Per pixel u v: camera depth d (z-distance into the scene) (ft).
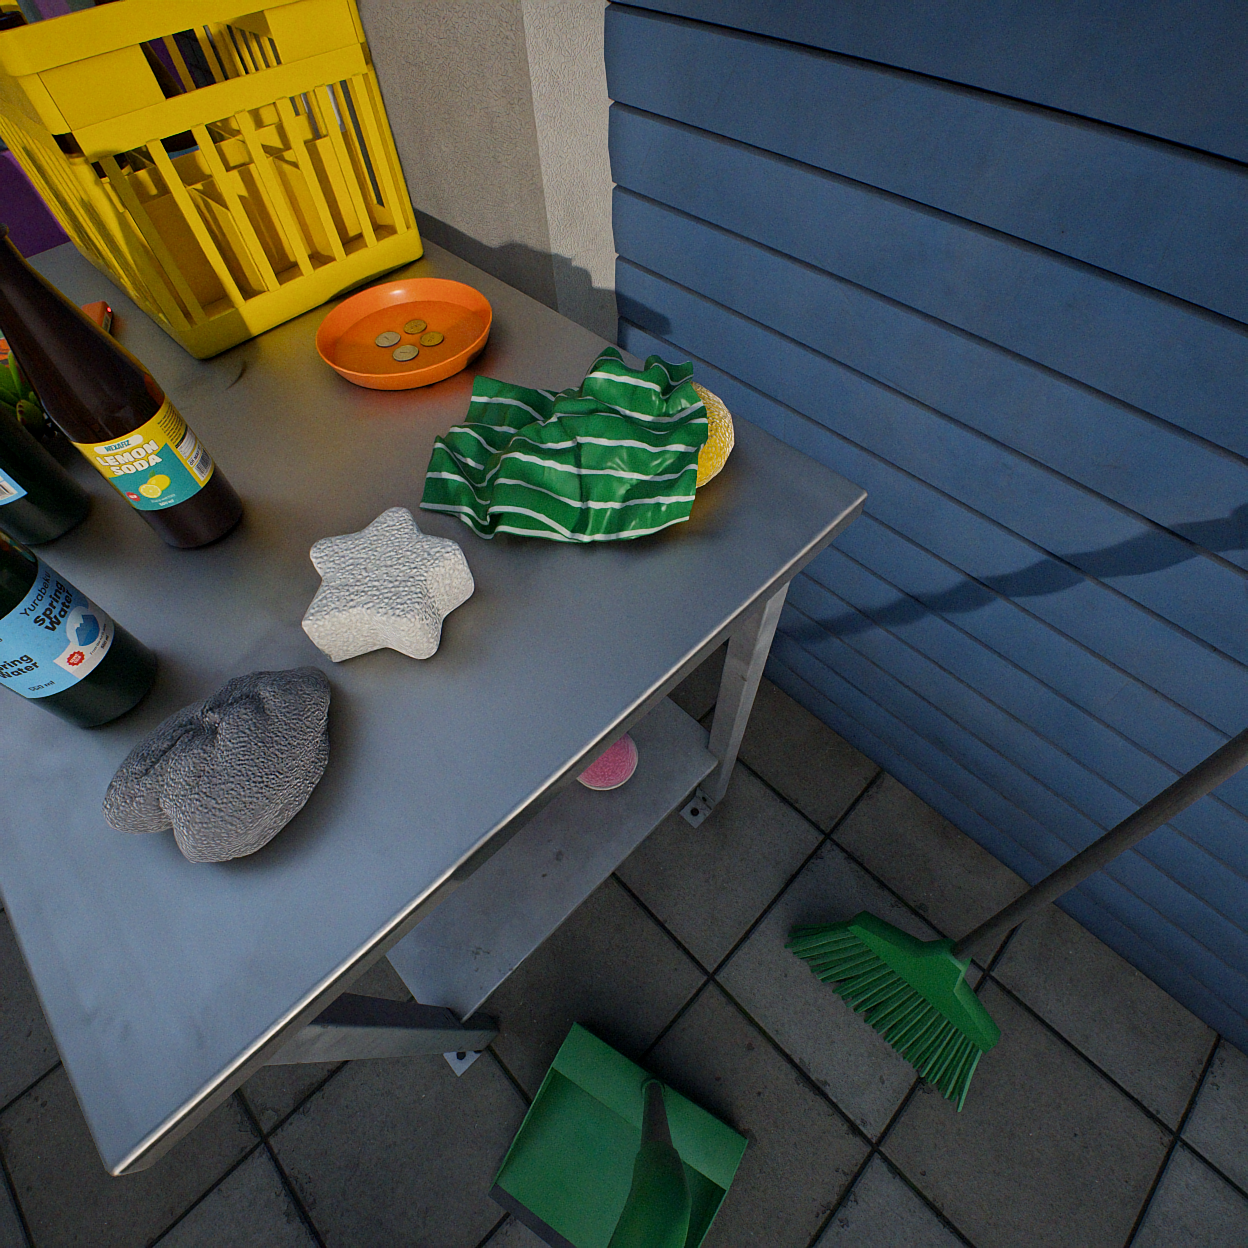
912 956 2.611
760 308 2.327
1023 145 1.467
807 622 3.336
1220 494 1.604
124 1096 0.923
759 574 1.464
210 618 1.427
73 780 1.213
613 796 2.926
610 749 2.757
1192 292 1.407
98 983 1.011
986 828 3.274
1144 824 1.829
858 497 1.600
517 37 1.932
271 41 2.363
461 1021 2.432
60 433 1.823
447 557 1.312
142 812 1.032
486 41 2.031
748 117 1.909
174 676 1.343
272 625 1.413
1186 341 1.468
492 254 2.767
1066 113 1.402
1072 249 1.528
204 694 1.316
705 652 1.402
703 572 1.470
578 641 1.371
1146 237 1.402
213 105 1.640
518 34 1.922
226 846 1.051
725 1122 2.688
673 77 1.996
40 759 1.239
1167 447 1.636
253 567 1.510
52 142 1.518
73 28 1.363
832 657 3.348
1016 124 1.454
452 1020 2.354
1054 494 1.944
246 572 1.502
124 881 1.104
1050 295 1.621
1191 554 1.753
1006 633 2.403
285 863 1.119
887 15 1.494
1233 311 1.373
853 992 2.936
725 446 1.554
